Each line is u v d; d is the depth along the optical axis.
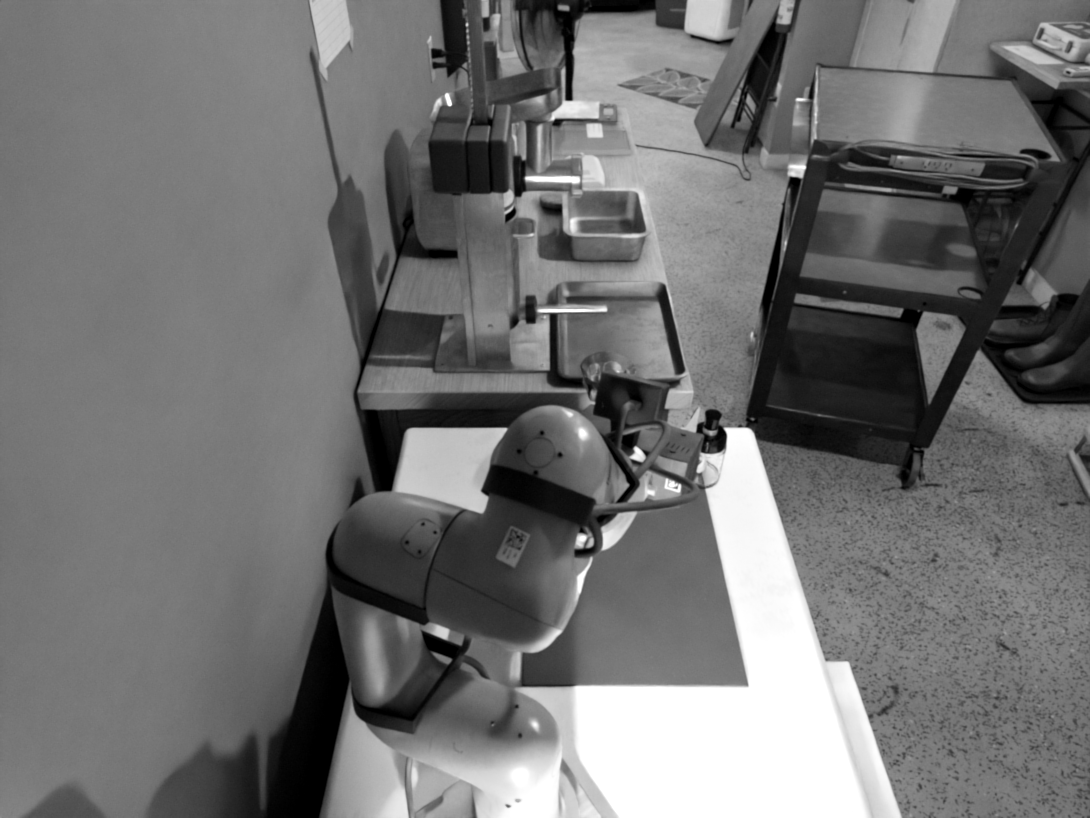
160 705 0.653
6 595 0.468
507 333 1.297
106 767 0.574
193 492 0.714
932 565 2.067
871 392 2.351
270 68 0.911
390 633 0.531
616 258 1.614
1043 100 2.954
